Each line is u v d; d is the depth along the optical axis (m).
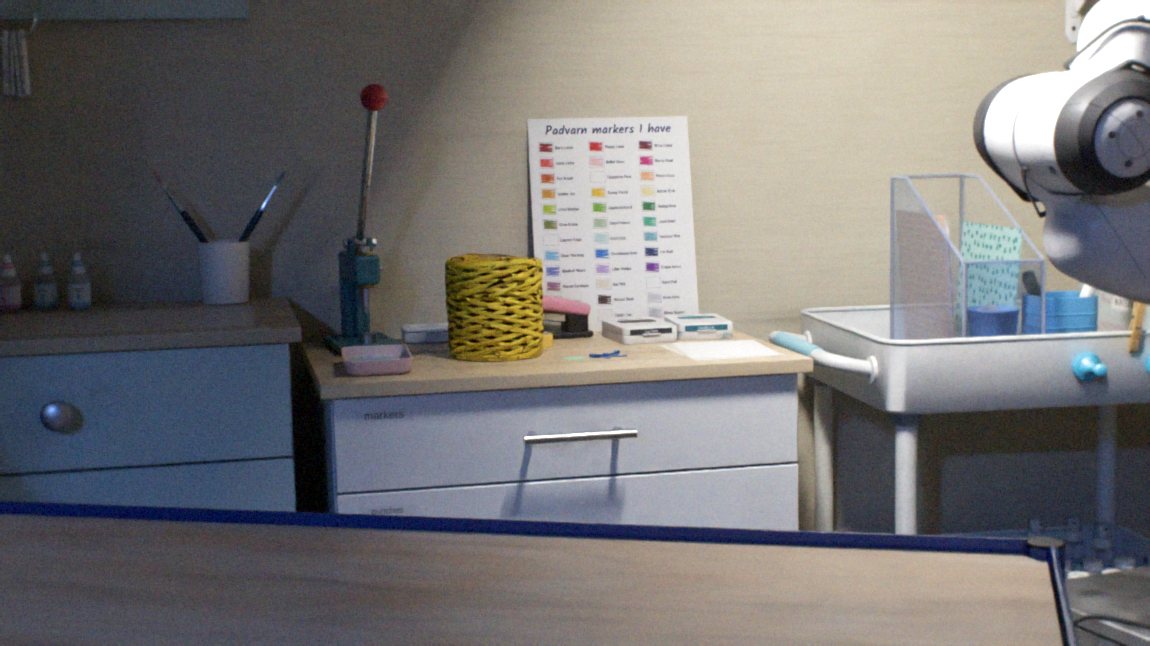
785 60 2.142
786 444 1.811
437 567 0.846
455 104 2.052
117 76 1.958
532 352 1.837
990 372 1.833
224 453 1.692
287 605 0.783
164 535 0.928
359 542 0.902
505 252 2.088
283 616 0.765
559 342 1.976
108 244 1.977
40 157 1.949
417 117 2.043
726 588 0.795
